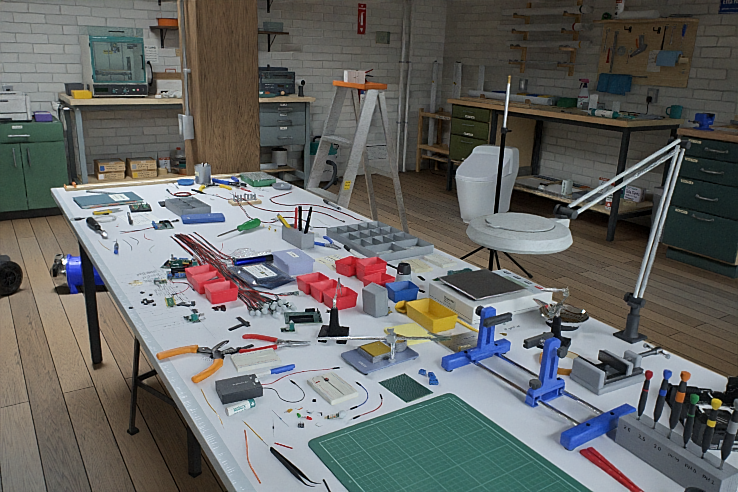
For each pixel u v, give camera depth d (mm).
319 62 6237
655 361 1221
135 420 2258
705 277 3978
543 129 5939
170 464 2029
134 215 2115
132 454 2071
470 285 1425
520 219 1039
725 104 4483
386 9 6480
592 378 1094
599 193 5124
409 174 6975
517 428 985
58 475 1959
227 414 987
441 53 7005
